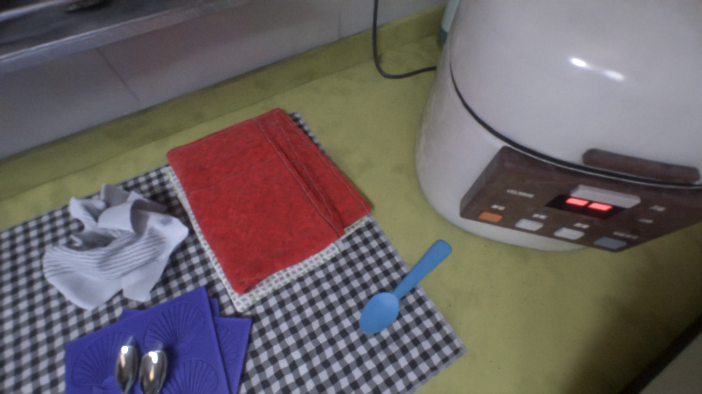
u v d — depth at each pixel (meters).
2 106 0.326
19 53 0.218
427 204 0.390
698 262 0.352
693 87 0.157
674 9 0.163
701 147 0.175
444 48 0.310
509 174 0.227
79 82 0.346
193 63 0.395
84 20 0.237
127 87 0.377
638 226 0.241
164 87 0.400
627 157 0.191
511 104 0.205
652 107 0.164
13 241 0.363
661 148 0.182
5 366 0.298
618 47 0.161
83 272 0.318
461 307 0.327
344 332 0.314
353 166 0.419
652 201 0.212
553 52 0.175
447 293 0.334
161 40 0.355
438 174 0.318
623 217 0.236
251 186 0.370
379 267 0.348
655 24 0.161
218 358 0.292
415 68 0.523
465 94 0.237
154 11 0.243
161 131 0.432
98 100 0.371
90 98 0.365
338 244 0.352
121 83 0.369
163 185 0.402
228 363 0.294
